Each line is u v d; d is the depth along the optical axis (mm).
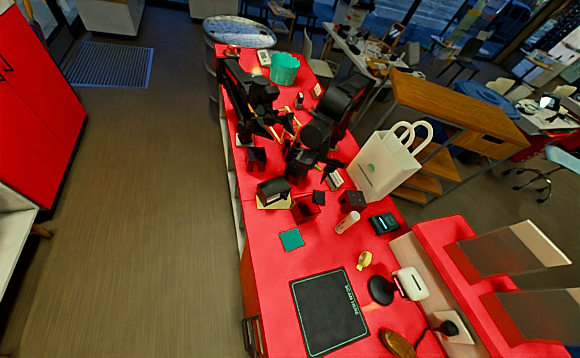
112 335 1121
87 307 1163
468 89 2233
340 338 589
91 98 2057
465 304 553
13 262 993
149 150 1858
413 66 3044
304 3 3984
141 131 1961
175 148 1936
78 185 1539
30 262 1220
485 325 522
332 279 680
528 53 6032
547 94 2812
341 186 933
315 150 569
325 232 779
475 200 2499
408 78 1669
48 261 1241
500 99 2285
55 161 1375
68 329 1096
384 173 789
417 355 611
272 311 592
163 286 1299
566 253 2321
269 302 603
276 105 1182
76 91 2065
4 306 1092
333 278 683
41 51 1342
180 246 1455
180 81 2538
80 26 2670
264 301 602
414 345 624
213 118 2263
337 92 483
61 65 2224
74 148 1678
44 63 1358
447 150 2125
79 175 1584
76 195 1495
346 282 685
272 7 3712
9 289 1133
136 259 1350
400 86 1537
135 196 1588
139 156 1799
